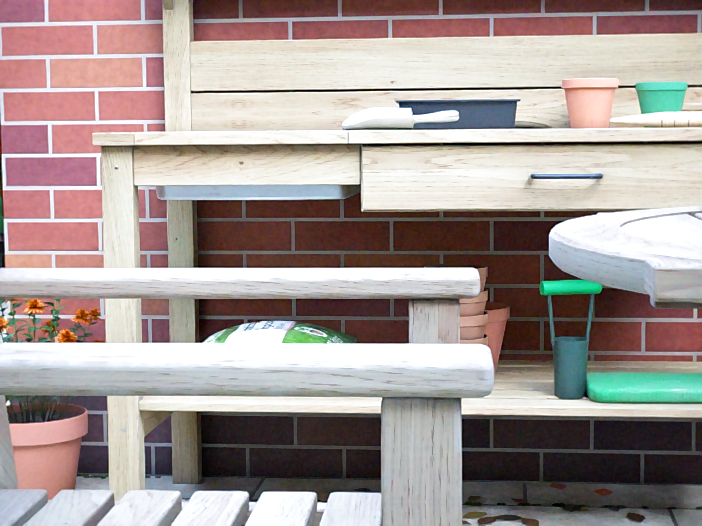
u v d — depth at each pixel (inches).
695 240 39.54
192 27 123.25
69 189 127.38
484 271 106.18
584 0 120.88
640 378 107.08
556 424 124.59
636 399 102.68
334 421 126.74
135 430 105.26
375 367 33.60
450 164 100.54
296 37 123.86
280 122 121.91
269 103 121.86
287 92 121.70
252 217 125.80
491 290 124.10
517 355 124.39
